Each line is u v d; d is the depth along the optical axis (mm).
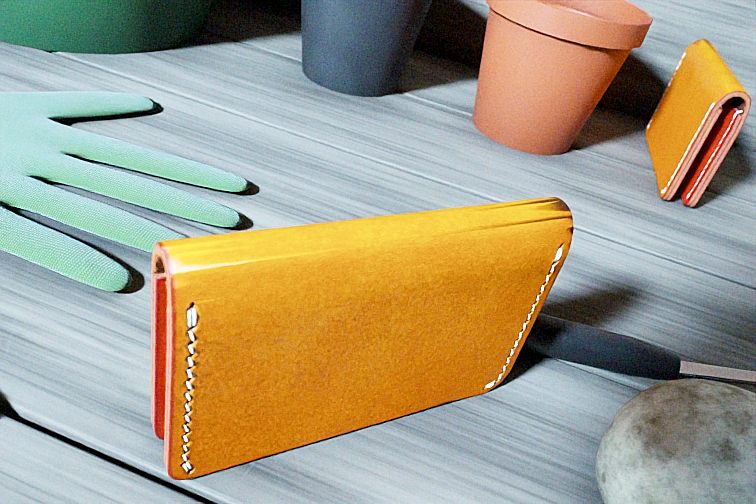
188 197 258
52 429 171
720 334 267
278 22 490
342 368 164
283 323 143
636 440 162
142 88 348
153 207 251
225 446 161
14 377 179
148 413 178
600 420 211
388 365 173
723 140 337
